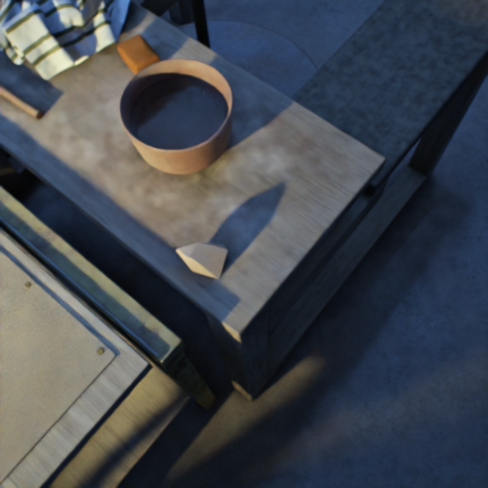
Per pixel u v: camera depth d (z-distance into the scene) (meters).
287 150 0.845
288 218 0.795
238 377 1.164
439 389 1.432
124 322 0.711
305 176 0.824
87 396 0.663
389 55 1.043
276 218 0.796
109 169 0.843
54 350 0.687
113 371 0.675
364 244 1.538
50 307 0.711
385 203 1.590
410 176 1.624
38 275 0.733
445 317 1.512
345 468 1.362
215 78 0.790
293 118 0.869
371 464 1.363
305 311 1.464
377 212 1.579
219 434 1.408
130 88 0.781
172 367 0.855
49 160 0.855
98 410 0.656
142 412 1.228
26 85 0.921
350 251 1.531
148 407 1.232
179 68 0.803
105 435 1.210
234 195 0.815
